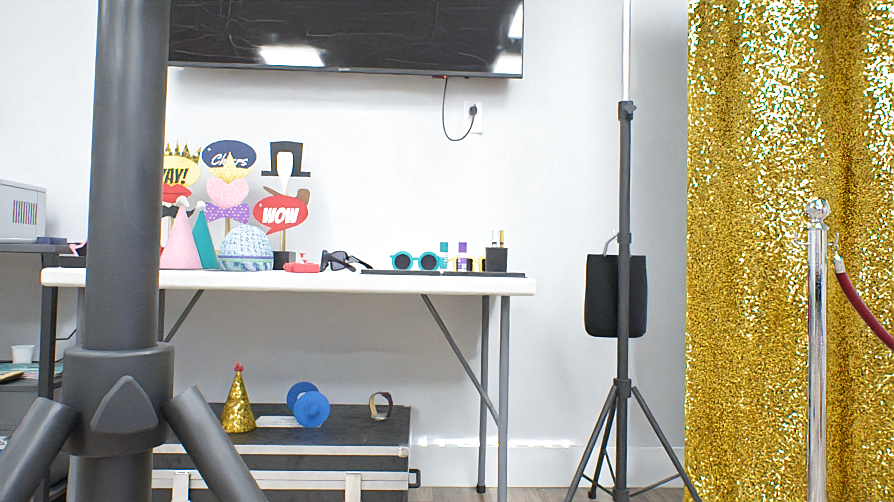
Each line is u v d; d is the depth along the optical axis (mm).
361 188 2144
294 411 1741
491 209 2163
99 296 358
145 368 359
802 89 1804
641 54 2209
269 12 2064
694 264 1780
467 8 2097
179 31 2048
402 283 1512
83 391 346
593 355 2163
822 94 1798
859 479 1817
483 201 2163
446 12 2093
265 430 1719
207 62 2049
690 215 1783
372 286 1508
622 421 1747
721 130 1812
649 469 2144
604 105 2196
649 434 2162
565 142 2184
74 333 2080
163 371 371
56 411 332
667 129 2204
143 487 369
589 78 2197
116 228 360
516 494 2052
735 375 1802
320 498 1582
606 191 2185
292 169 2034
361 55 2074
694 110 1796
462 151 2166
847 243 1822
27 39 2107
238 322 2108
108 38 364
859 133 1850
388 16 2083
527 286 1526
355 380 2120
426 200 2153
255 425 1728
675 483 2147
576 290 2168
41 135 2098
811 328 1566
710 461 1774
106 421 328
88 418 345
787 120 1813
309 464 1584
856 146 1847
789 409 1780
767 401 1799
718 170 1806
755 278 1817
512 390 2145
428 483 2106
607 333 1807
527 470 2124
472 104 2168
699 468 1764
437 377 2134
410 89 2164
